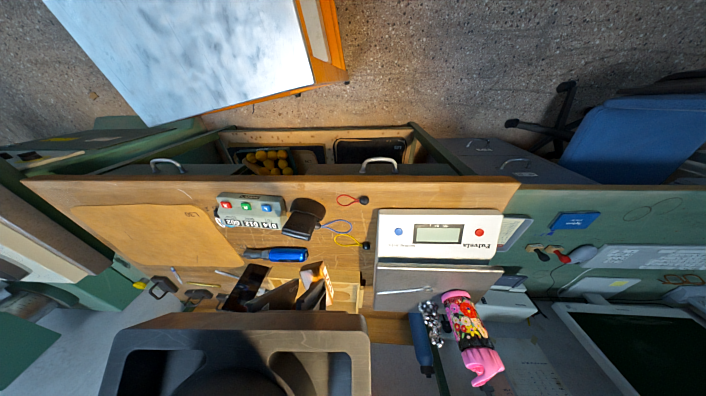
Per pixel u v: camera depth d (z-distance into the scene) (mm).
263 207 411
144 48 255
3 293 1076
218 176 450
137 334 67
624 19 787
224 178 439
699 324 684
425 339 701
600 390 675
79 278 623
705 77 525
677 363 596
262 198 428
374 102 1048
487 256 427
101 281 849
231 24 234
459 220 405
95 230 573
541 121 1051
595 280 771
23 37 968
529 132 1092
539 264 747
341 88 1016
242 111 1127
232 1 221
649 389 549
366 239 520
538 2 773
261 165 1111
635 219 577
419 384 703
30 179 470
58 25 927
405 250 437
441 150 642
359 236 514
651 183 774
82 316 953
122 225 548
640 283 782
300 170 1119
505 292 756
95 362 791
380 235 431
